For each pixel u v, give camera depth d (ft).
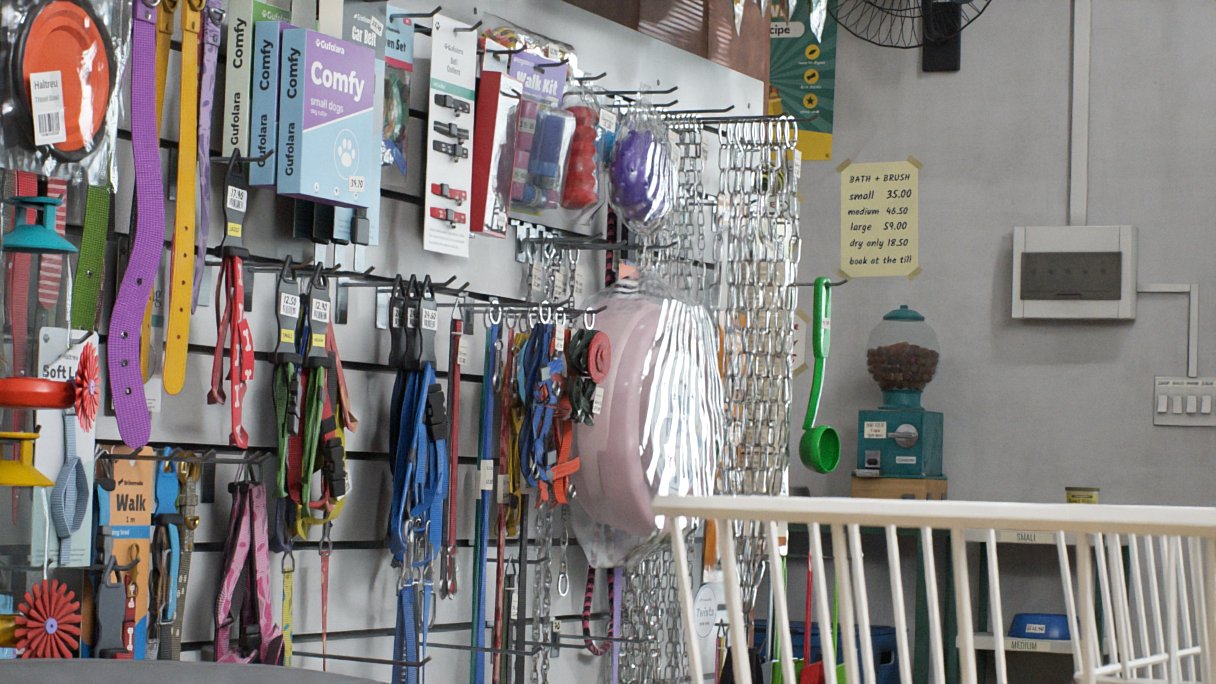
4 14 7.033
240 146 9.140
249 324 9.554
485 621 11.324
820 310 13.393
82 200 8.647
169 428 9.104
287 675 4.869
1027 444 23.093
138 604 8.592
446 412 10.631
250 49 9.149
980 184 23.392
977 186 23.402
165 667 4.798
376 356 10.377
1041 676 22.928
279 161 9.077
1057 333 23.046
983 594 23.052
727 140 12.538
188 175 8.732
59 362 8.048
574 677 12.007
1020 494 23.092
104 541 8.243
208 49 8.971
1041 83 23.229
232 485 9.207
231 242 9.001
